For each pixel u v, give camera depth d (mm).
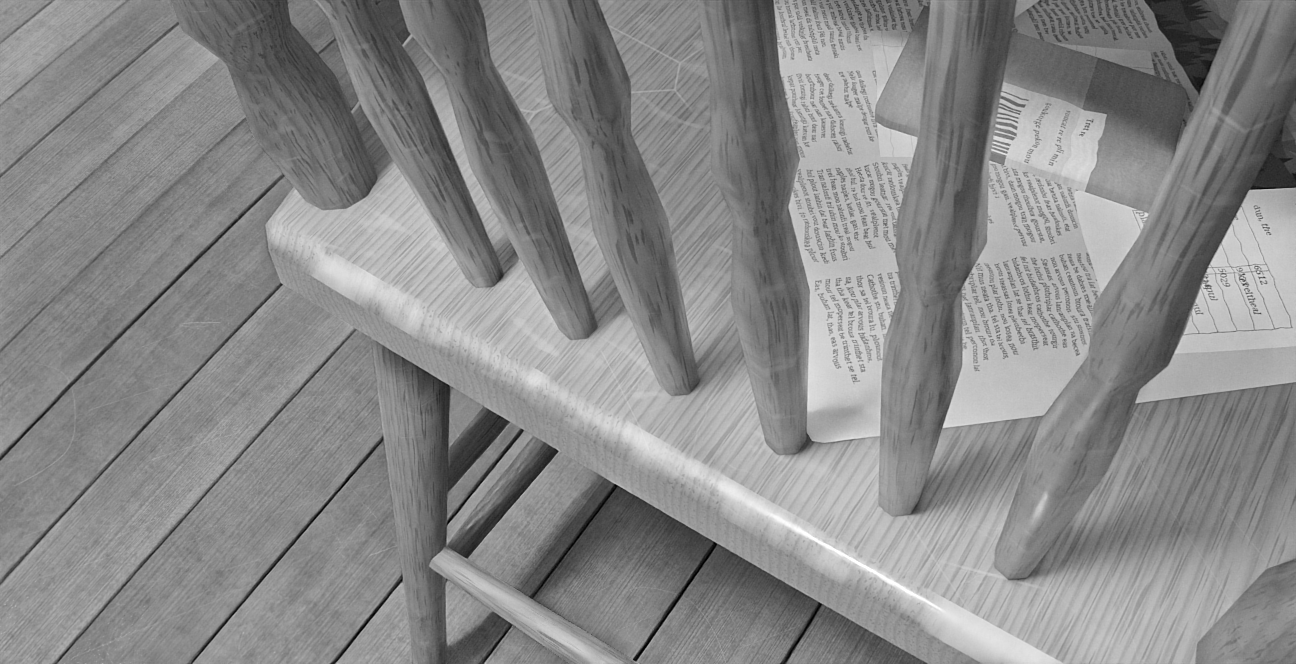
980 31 173
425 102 337
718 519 375
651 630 826
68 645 824
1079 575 348
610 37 248
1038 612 342
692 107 462
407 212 436
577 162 447
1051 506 285
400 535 642
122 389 950
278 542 870
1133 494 363
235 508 887
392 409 547
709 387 390
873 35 482
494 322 406
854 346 397
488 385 405
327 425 927
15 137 1126
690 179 441
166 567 859
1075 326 399
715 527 380
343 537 872
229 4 350
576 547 864
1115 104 453
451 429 923
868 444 376
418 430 556
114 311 997
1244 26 146
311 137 402
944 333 257
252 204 1063
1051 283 409
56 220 1059
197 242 1038
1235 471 366
